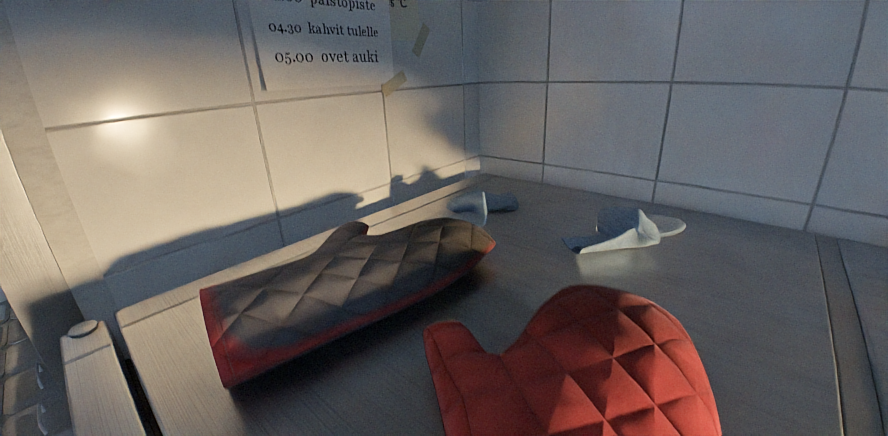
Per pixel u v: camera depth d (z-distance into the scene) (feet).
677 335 0.733
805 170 1.468
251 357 0.767
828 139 1.385
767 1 1.380
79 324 1.027
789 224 1.562
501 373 0.659
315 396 0.774
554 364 0.674
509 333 0.942
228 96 1.341
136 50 1.102
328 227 1.806
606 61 1.872
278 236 1.619
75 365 0.878
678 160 1.794
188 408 0.745
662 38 1.674
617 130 1.946
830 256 1.207
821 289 1.027
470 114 2.434
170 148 1.238
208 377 0.828
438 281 1.061
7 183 0.935
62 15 0.947
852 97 1.295
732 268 1.173
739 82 1.532
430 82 2.099
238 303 0.869
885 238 1.342
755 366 0.780
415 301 1.015
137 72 1.118
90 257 1.127
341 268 1.036
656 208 1.703
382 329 0.978
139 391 0.941
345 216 1.868
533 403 0.586
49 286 1.053
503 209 1.776
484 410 0.587
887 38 1.173
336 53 1.619
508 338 0.924
